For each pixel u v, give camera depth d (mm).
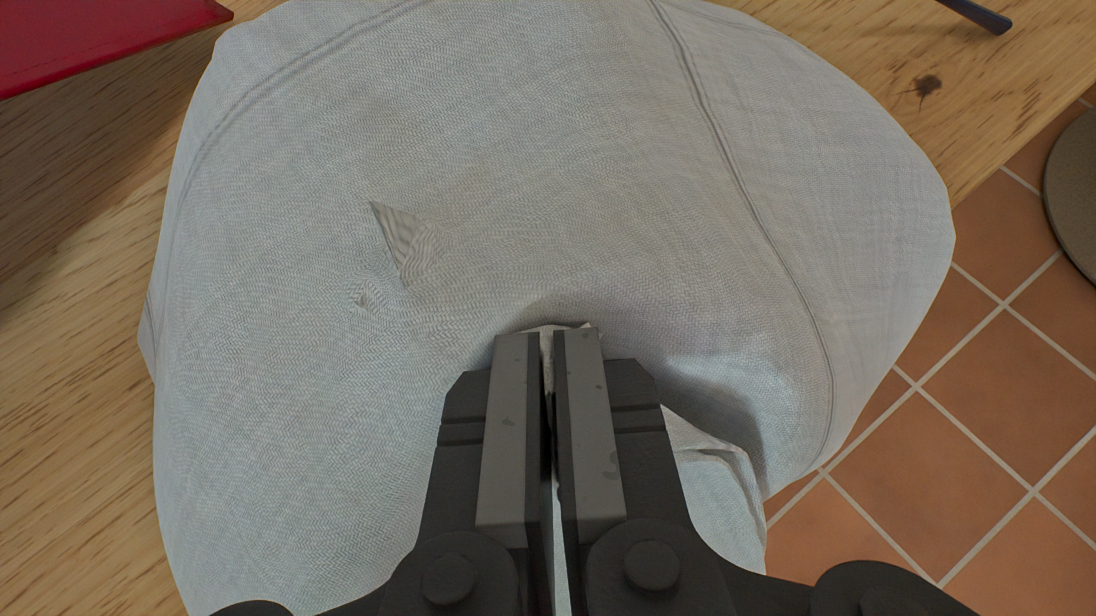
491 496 64
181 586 127
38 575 178
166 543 131
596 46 123
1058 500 853
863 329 164
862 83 202
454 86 120
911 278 179
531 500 63
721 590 52
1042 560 831
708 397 118
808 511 887
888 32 207
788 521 885
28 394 199
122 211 220
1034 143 1040
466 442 78
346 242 110
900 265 176
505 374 82
